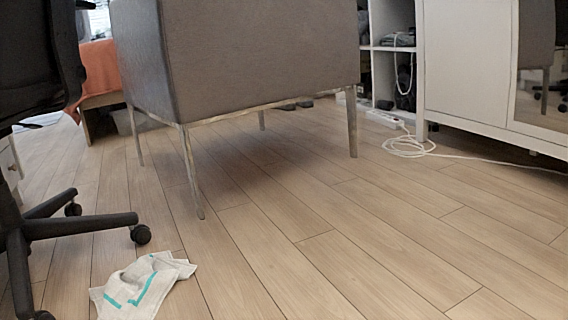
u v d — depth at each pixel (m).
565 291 0.559
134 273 0.736
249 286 0.724
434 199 0.994
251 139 1.733
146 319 0.639
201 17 0.838
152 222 1.022
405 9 1.854
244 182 1.246
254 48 0.950
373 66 1.874
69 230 0.807
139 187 1.287
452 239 0.797
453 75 1.219
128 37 1.068
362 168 1.266
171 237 0.935
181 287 0.733
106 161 1.635
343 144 1.536
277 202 1.080
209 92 0.907
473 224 0.843
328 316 0.622
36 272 0.794
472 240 0.780
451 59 1.206
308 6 1.022
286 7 0.978
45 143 2.179
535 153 1.197
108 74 1.829
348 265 0.760
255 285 0.726
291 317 0.629
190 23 0.827
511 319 0.534
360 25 1.828
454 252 0.749
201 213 1.006
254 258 0.819
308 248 0.838
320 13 1.055
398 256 0.767
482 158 1.242
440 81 1.286
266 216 1.004
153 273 0.718
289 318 0.627
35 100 0.588
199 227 0.976
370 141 1.543
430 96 1.355
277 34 0.982
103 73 1.805
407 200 1.008
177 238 0.928
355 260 0.774
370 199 1.039
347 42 1.155
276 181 1.229
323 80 1.136
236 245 0.877
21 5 0.507
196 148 1.681
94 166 1.581
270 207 1.053
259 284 0.728
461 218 0.878
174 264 0.772
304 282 0.721
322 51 1.098
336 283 0.708
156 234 0.955
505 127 1.067
